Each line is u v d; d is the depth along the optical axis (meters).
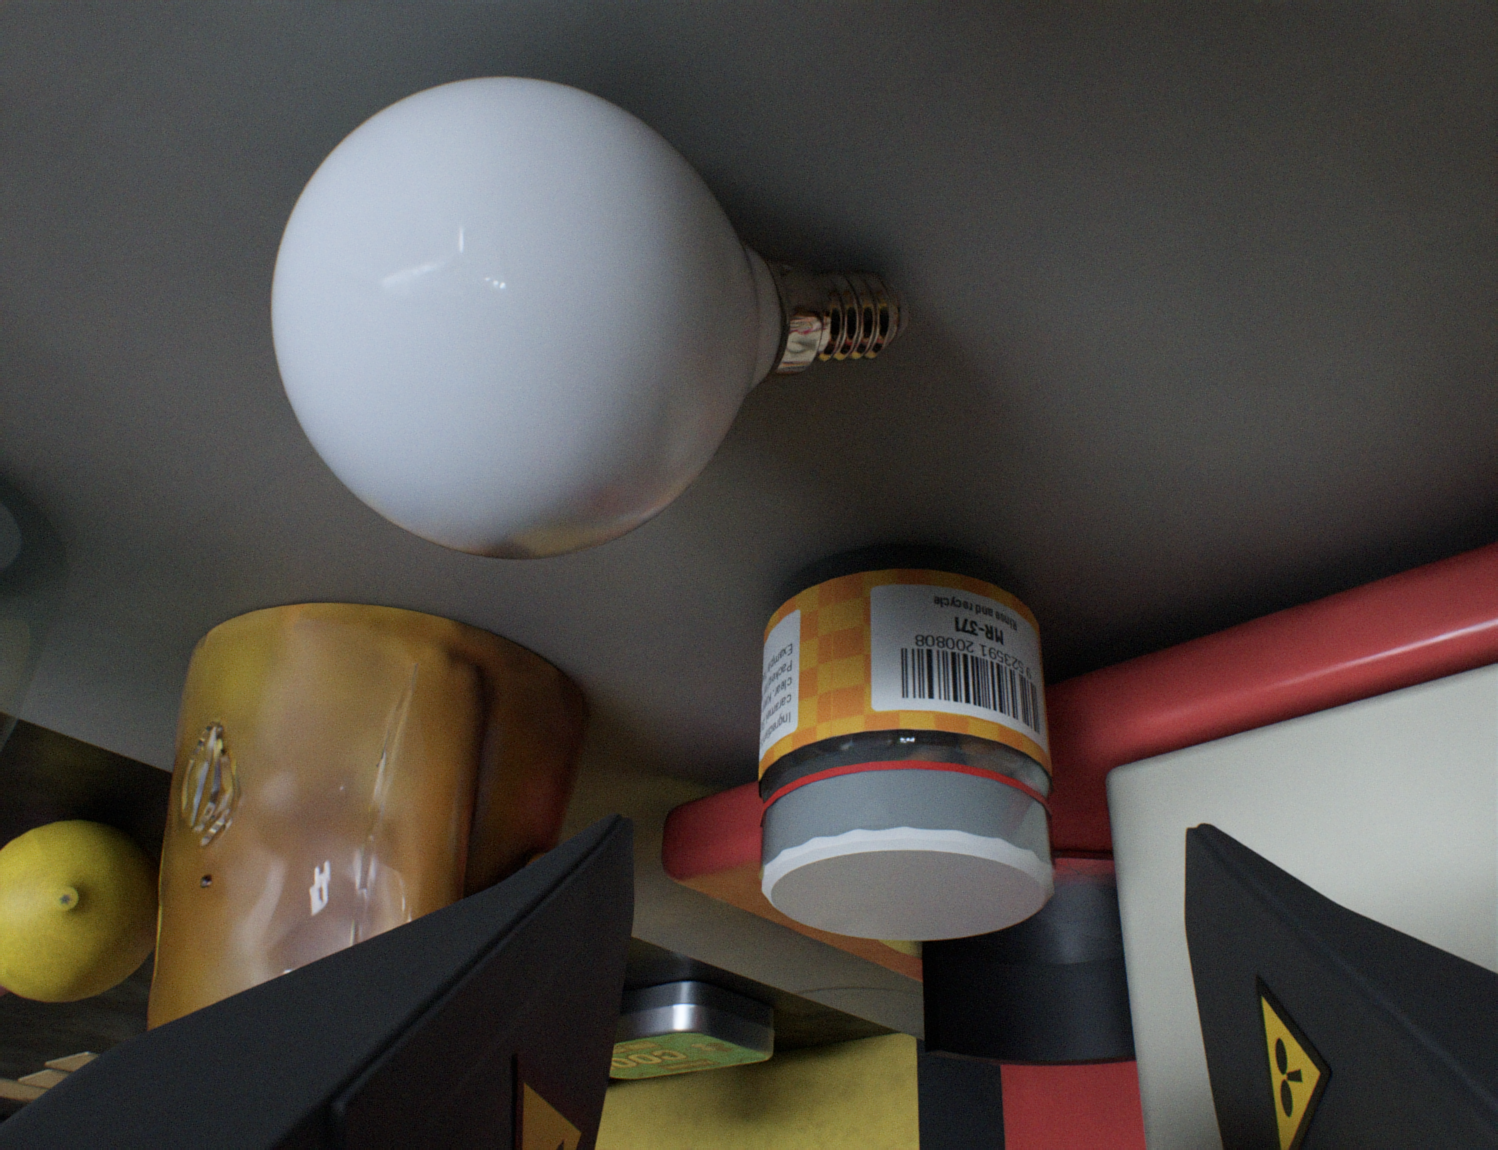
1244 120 0.150
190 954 0.229
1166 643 0.252
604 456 0.130
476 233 0.121
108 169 0.163
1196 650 0.235
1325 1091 0.100
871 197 0.162
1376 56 0.143
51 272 0.179
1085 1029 0.334
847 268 0.172
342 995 0.095
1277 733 0.218
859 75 0.147
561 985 0.120
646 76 0.149
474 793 0.242
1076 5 0.139
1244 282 0.172
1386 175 0.156
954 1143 0.558
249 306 0.183
